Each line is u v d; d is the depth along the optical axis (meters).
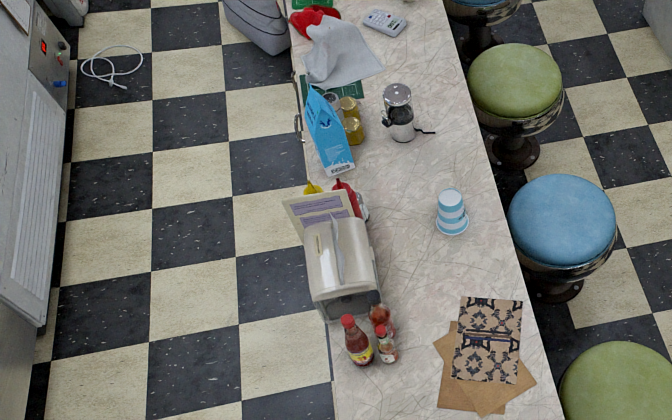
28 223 2.374
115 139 2.898
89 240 2.642
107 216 2.700
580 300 2.526
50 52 2.826
